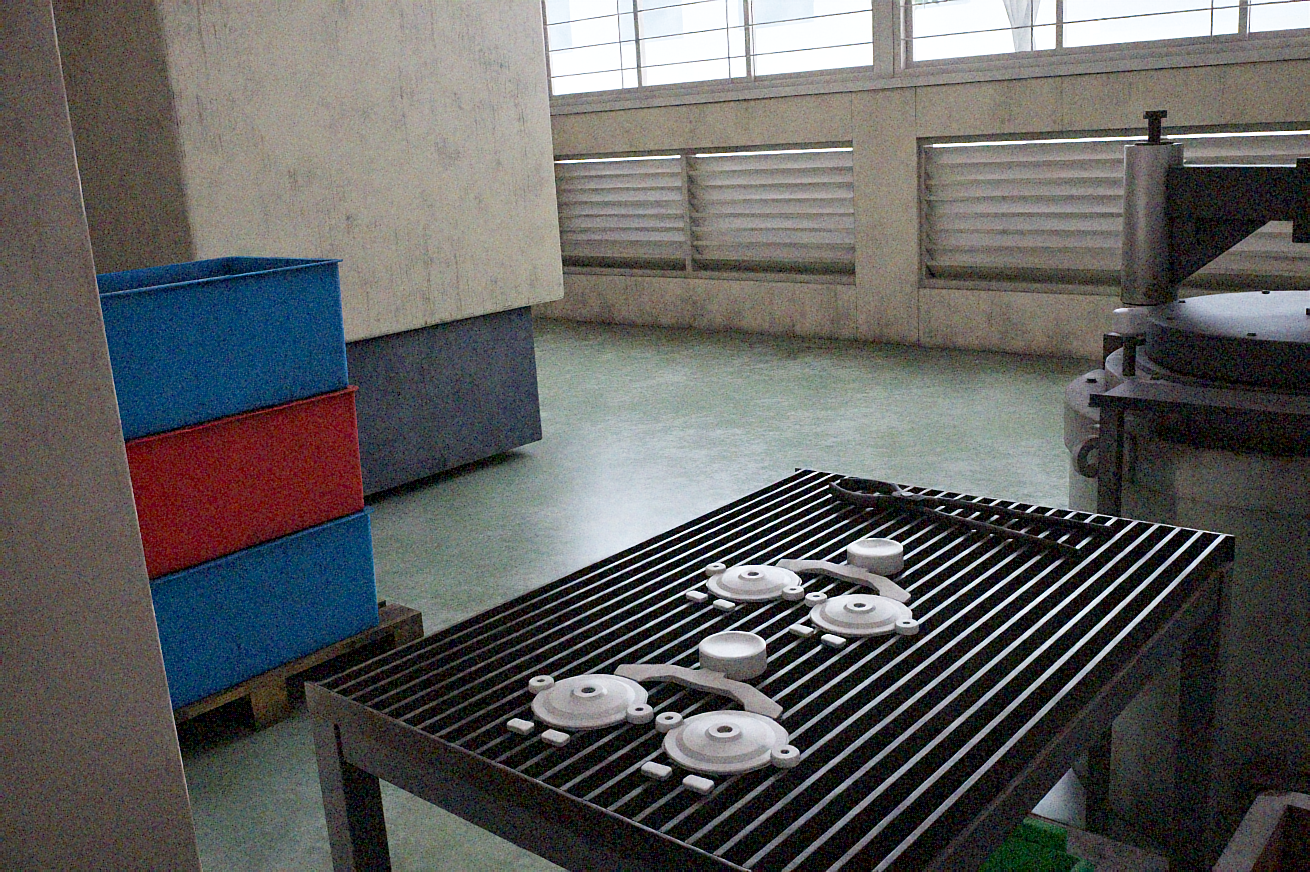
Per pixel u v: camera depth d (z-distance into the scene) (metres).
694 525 1.477
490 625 1.200
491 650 1.139
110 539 0.966
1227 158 5.506
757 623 1.177
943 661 1.067
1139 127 5.685
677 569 1.310
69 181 0.908
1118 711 1.069
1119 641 1.064
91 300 0.932
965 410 5.230
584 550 3.774
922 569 1.277
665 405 5.690
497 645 1.144
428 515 4.232
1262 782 1.863
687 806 0.877
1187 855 1.376
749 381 6.102
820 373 6.186
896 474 4.361
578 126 8.027
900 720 0.964
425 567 3.712
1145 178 2.292
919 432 4.916
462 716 1.022
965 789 0.846
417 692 1.075
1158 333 2.092
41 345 0.907
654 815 0.848
